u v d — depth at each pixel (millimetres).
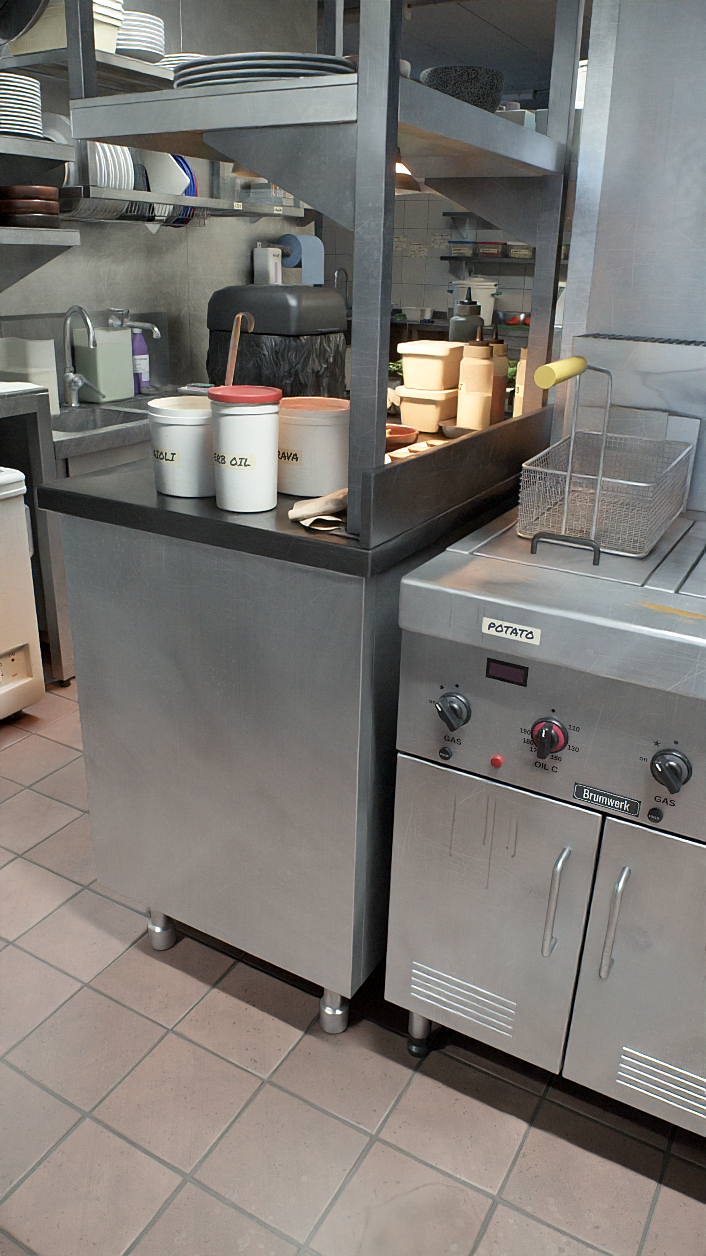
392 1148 1365
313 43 4110
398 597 1285
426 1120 1412
